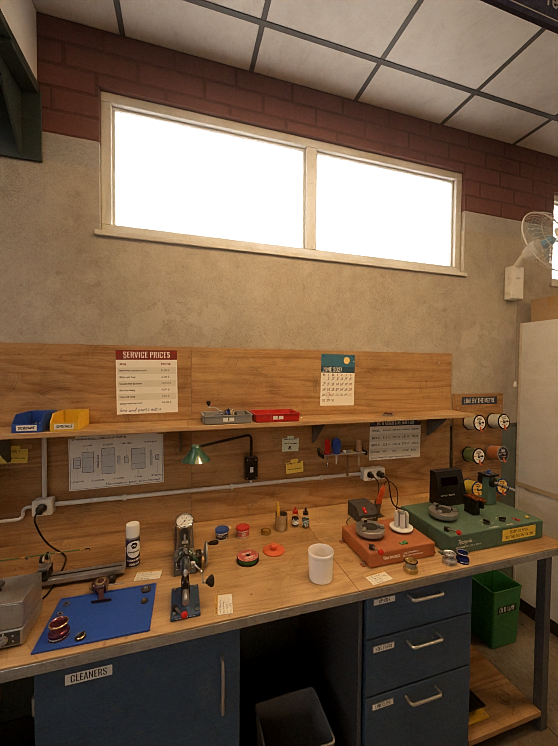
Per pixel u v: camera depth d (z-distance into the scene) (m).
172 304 1.602
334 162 1.908
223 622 1.012
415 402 2.016
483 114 1.954
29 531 1.436
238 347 1.703
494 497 1.687
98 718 0.948
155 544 1.442
